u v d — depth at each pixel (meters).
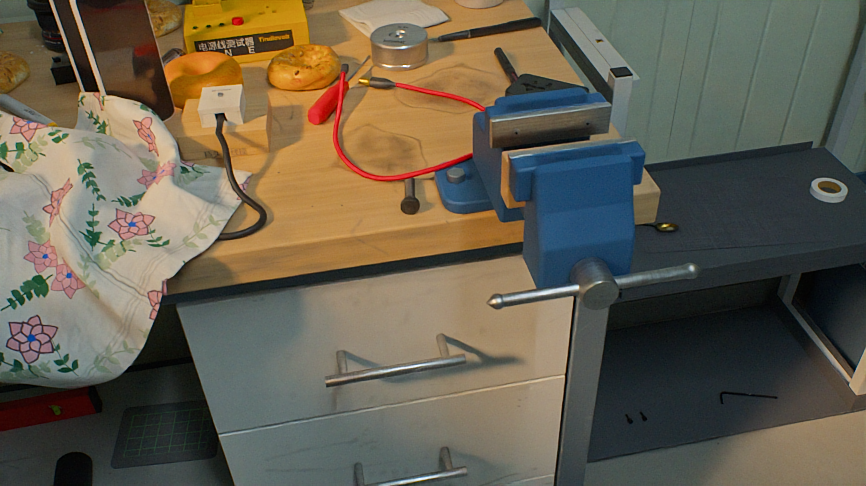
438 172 0.769
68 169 0.725
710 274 1.260
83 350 0.711
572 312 0.902
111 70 0.811
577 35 1.148
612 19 1.327
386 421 0.944
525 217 0.612
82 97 0.878
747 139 1.543
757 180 1.457
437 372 0.907
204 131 0.813
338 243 0.724
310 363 0.859
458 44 1.020
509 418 0.986
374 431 0.952
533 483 1.087
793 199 1.408
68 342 0.707
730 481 1.478
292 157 0.825
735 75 1.444
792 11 1.383
